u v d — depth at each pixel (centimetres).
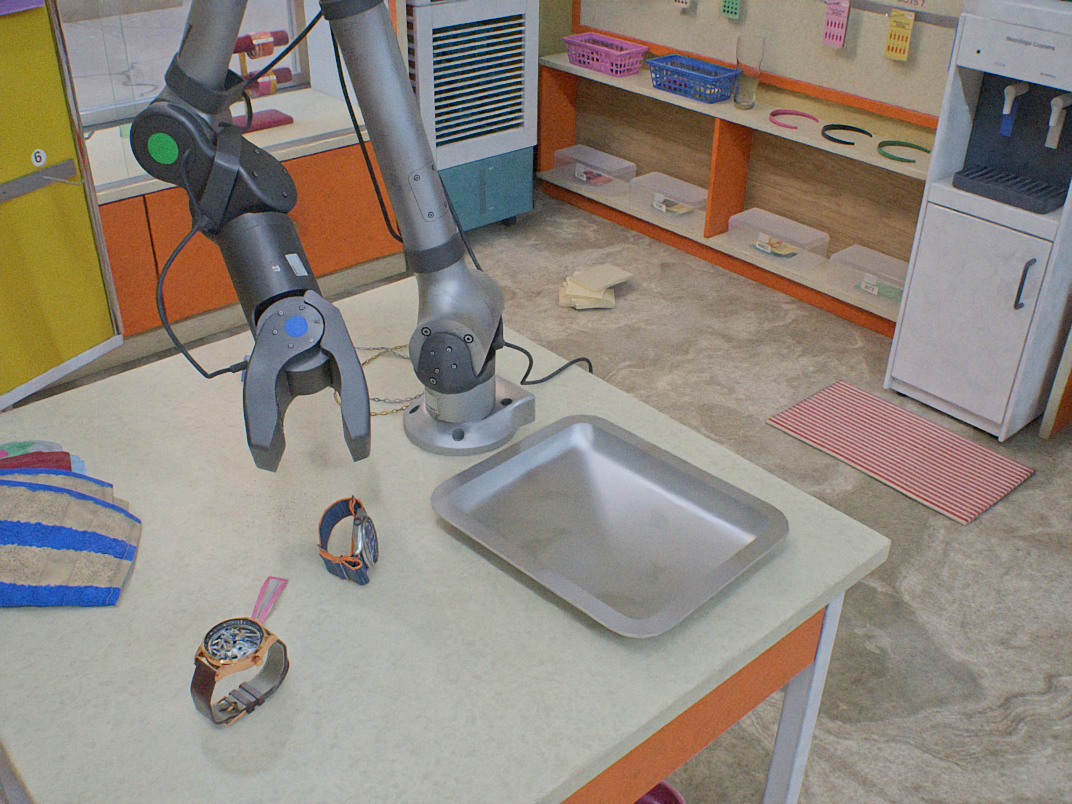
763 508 86.2
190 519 87.3
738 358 269.0
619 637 76.6
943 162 227.1
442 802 64.2
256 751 67.3
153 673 72.7
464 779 65.7
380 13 80.4
